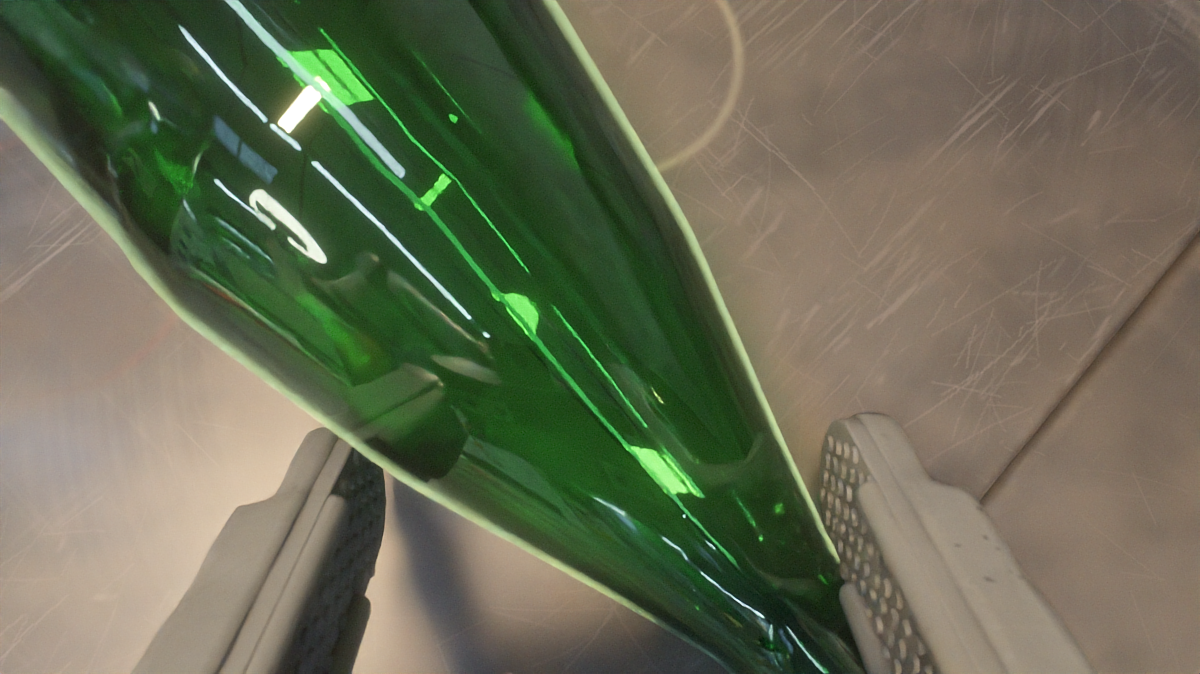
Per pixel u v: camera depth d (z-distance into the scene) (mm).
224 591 105
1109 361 186
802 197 190
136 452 176
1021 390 183
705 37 197
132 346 180
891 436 134
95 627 169
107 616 170
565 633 171
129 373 179
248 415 178
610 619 172
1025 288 188
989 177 192
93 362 179
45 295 181
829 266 187
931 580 105
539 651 171
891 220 190
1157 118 196
